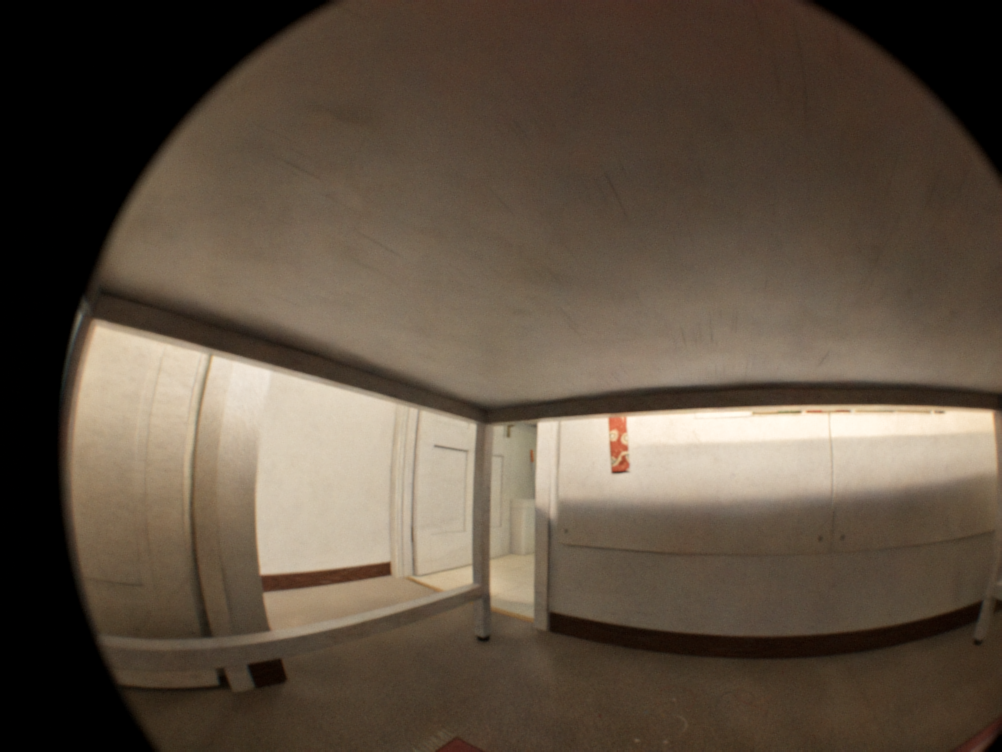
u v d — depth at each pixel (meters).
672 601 0.930
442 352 0.555
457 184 0.190
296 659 0.551
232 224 0.125
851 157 0.093
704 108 0.108
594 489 1.063
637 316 0.424
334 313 0.365
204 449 0.356
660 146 0.152
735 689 0.631
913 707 0.235
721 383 0.681
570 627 1.060
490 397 0.877
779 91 0.070
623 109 0.122
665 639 0.909
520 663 0.843
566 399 0.889
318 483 1.219
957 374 0.320
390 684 0.608
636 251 0.285
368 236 0.231
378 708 0.495
